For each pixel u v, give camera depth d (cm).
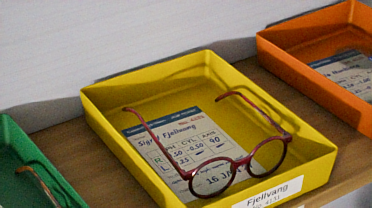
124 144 74.4
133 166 74.5
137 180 75.2
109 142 79.0
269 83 92.1
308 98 89.1
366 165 78.1
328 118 85.5
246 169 73.6
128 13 82.7
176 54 90.1
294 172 70.3
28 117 82.0
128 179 76.1
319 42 100.3
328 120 85.2
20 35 76.1
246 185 74.6
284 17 98.1
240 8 92.5
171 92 89.4
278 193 70.9
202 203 72.3
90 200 73.3
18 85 79.1
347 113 83.4
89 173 76.9
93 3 79.3
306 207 73.9
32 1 74.9
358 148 80.6
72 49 80.8
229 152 79.2
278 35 96.2
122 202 73.0
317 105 87.8
